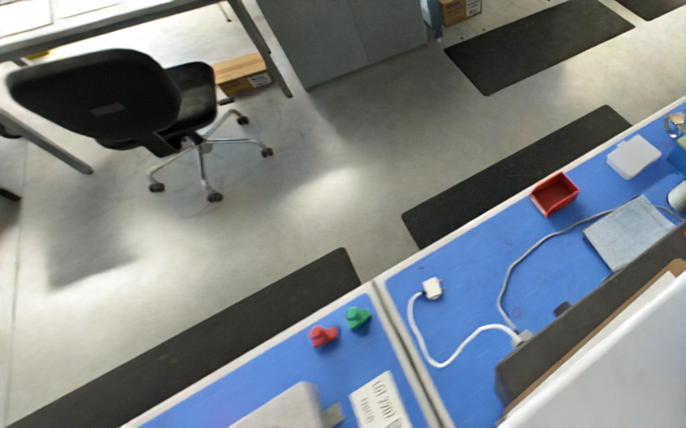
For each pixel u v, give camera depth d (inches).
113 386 57.44
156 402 56.33
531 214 36.08
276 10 78.06
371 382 27.57
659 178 38.81
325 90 96.90
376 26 93.54
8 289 66.07
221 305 65.10
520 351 17.54
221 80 91.60
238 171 81.62
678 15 119.80
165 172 81.14
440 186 80.24
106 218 74.47
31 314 63.70
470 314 30.56
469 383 27.69
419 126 90.18
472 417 26.47
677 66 104.96
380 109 93.27
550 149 86.21
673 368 8.02
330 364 28.27
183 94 68.97
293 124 89.87
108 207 75.92
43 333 62.00
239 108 92.64
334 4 83.97
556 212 36.25
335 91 96.75
